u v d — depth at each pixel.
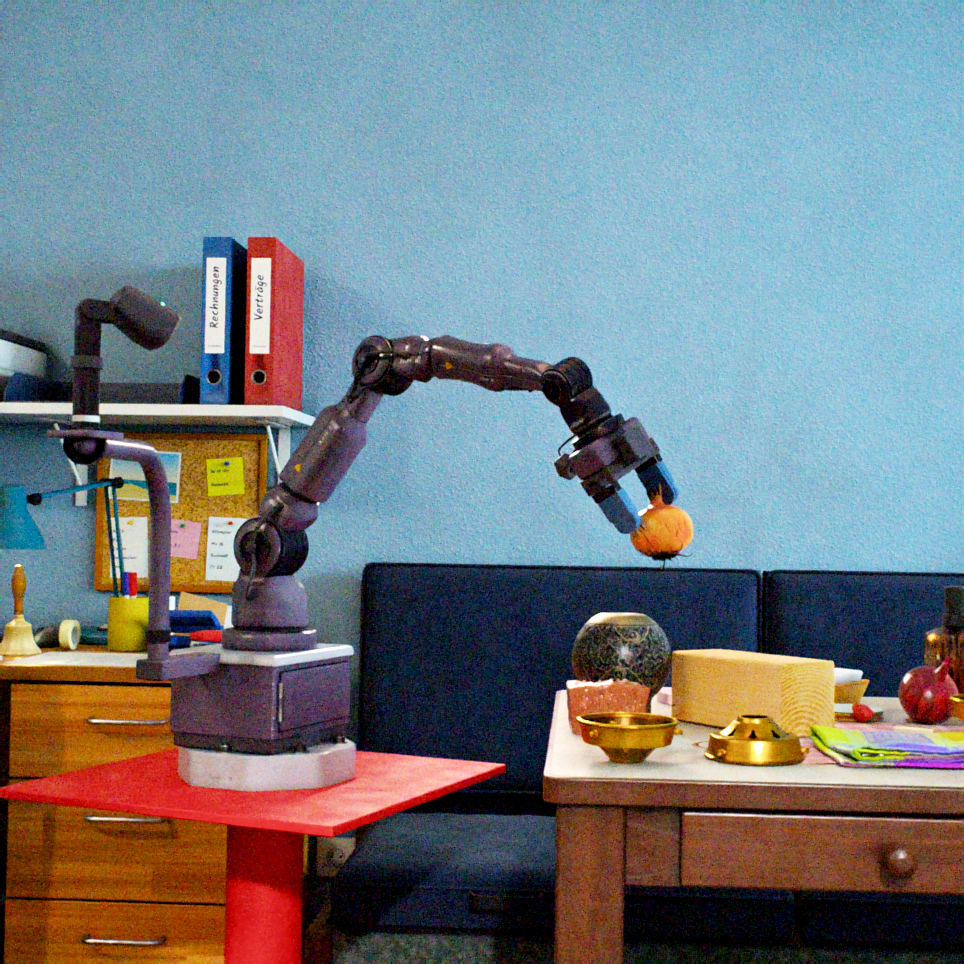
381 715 2.914
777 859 1.490
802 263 3.027
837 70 3.034
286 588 2.031
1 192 3.135
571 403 1.773
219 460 3.081
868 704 2.138
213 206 3.106
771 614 2.908
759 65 3.044
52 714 2.495
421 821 2.773
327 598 3.067
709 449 3.027
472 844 2.567
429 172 3.080
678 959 2.393
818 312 3.022
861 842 1.485
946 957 2.367
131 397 3.027
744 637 2.891
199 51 3.118
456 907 2.408
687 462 3.029
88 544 3.101
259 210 3.100
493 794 2.993
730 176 3.041
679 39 3.056
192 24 3.121
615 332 3.046
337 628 3.064
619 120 3.059
